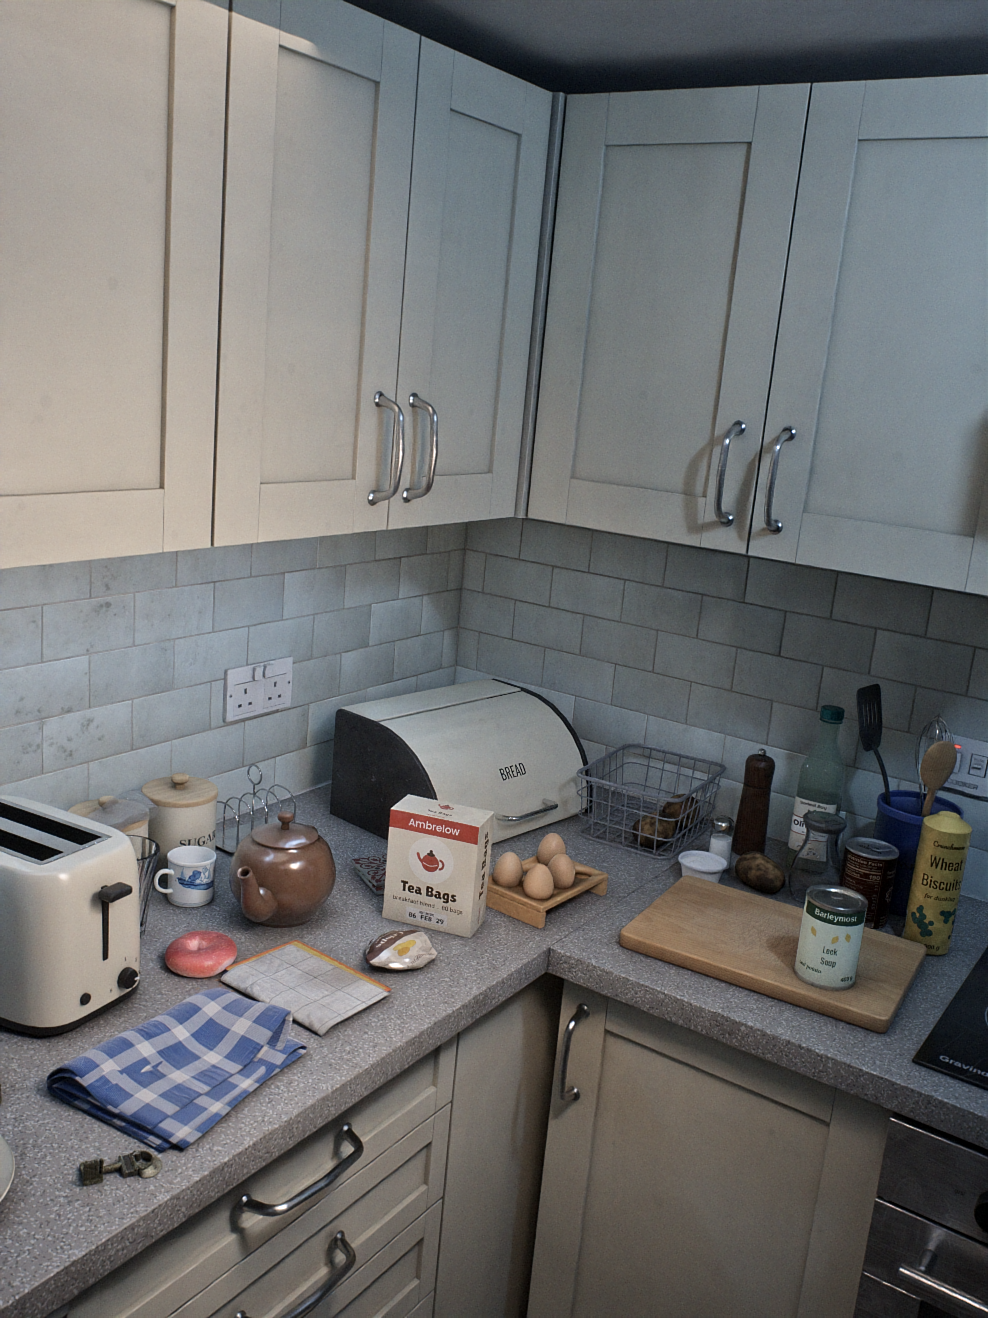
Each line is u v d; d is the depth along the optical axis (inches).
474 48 67.65
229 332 52.91
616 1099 65.69
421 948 60.96
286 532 58.43
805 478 64.87
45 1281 39.01
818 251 62.75
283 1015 51.97
